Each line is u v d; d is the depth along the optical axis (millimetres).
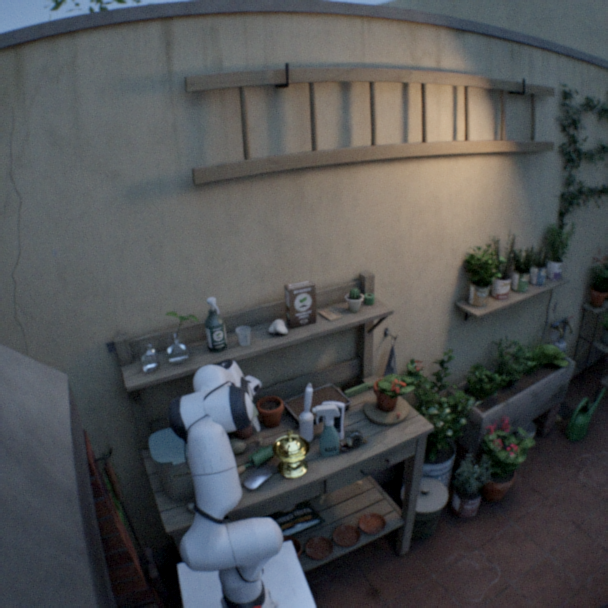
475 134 2102
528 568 2048
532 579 1980
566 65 2242
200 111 1516
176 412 1126
